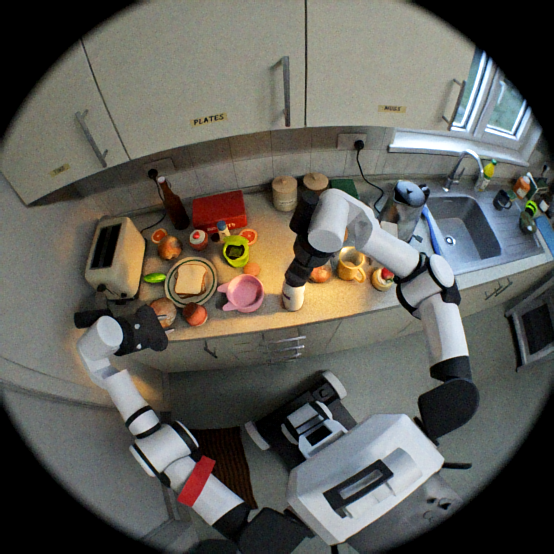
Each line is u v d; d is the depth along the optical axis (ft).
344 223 1.649
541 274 4.044
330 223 1.583
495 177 3.843
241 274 3.204
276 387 5.313
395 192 3.035
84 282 3.134
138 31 0.950
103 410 3.437
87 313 1.557
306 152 3.299
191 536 3.336
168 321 2.822
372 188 3.760
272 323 2.918
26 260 1.964
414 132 3.415
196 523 3.744
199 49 1.201
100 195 3.233
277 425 4.337
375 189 3.750
